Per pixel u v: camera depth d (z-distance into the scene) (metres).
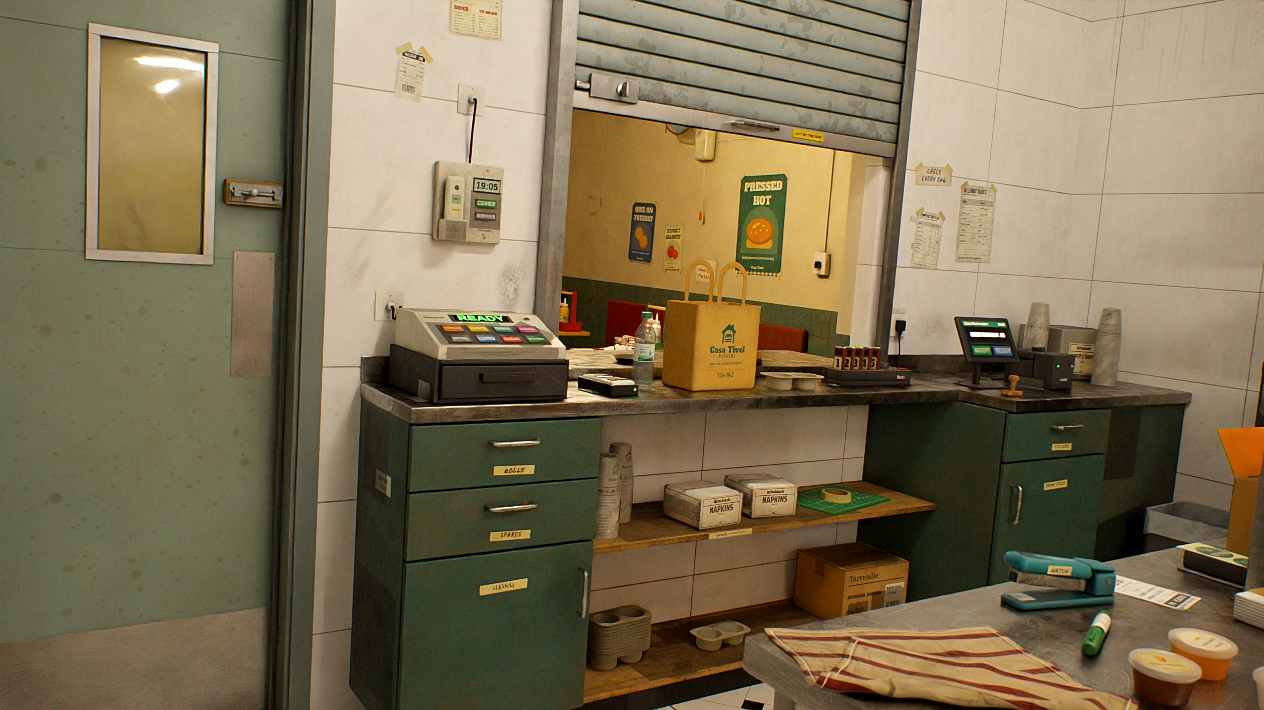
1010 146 3.862
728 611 3.327
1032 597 1.252
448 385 2.293
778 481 3.074
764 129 3.108
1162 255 3.797
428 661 2.334
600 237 7.327
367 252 2.514
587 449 2.505
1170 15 3.773
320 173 2.413
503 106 2.668
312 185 2.406
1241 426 3.555
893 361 3.627
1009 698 0.964
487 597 2.400
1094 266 4.032
